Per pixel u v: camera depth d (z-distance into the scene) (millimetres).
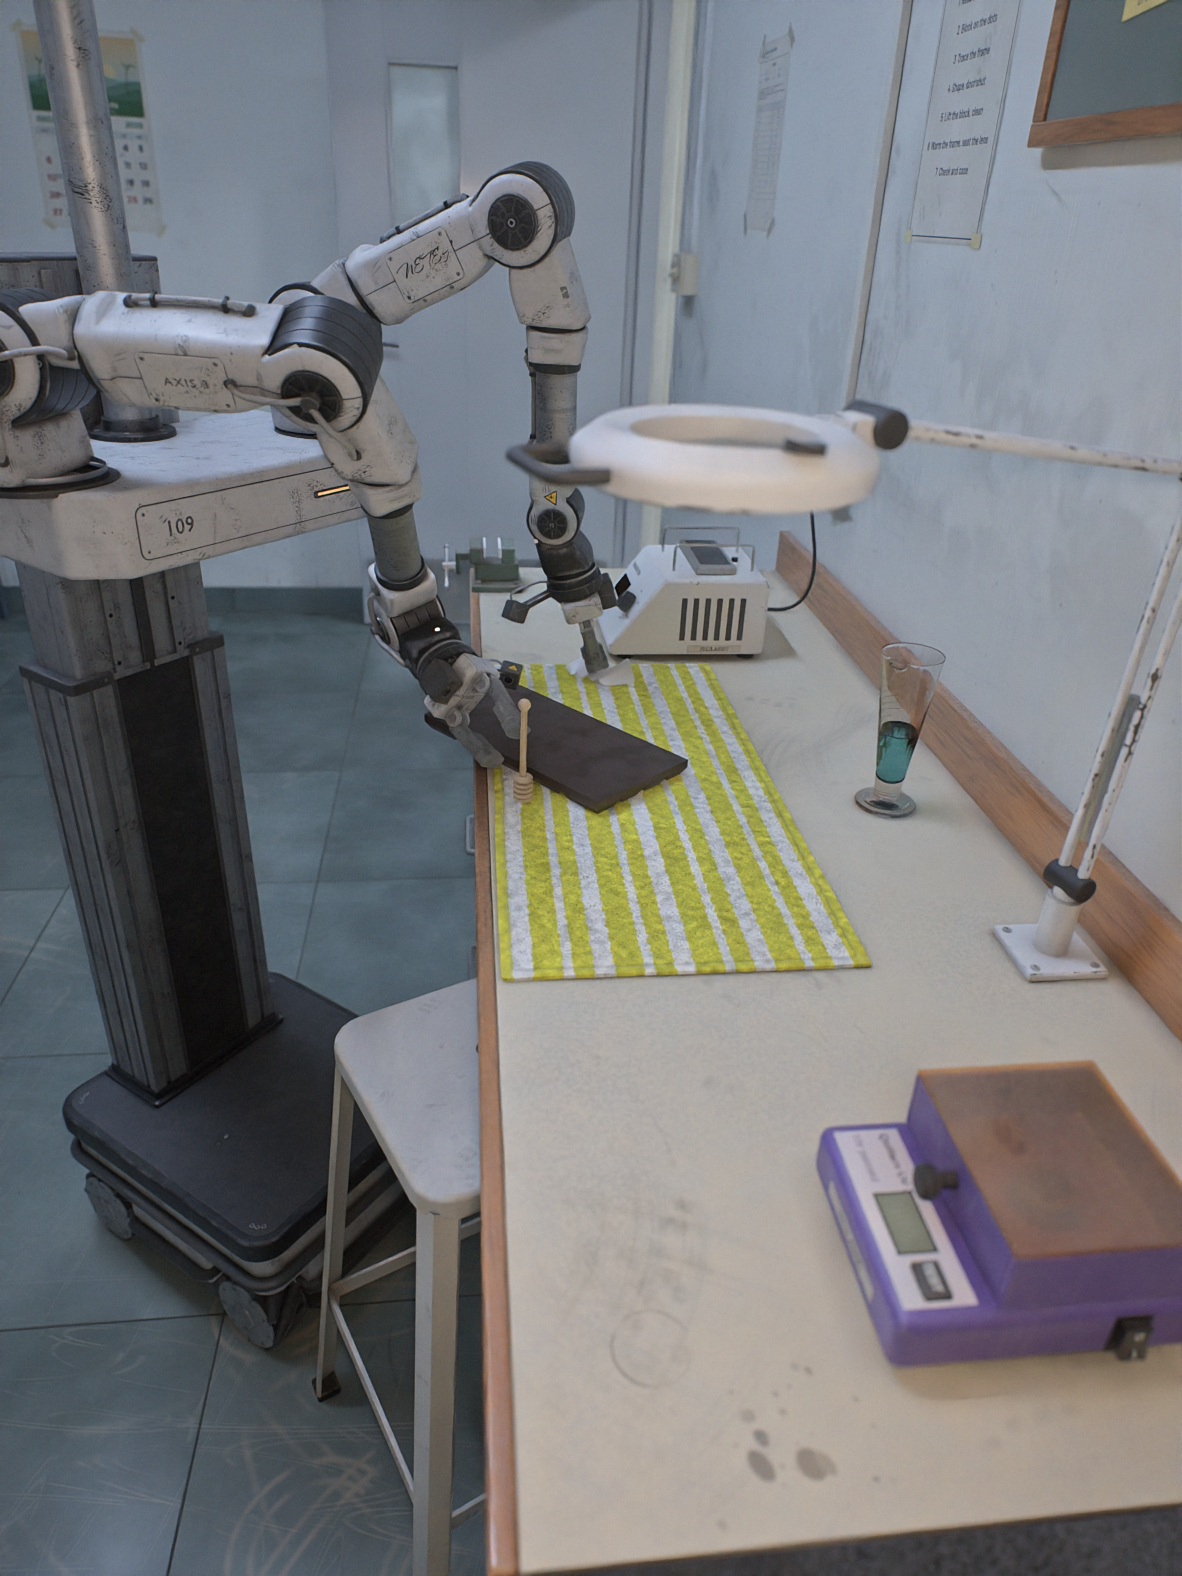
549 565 1268
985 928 927
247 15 3226
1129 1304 557
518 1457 518
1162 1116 737
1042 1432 539
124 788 1338
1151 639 862
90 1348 1471
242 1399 1418
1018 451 618
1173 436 831
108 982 1486
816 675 1428
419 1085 1048
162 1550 1256
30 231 3426
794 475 486
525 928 891
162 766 1376
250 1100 1556
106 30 3203
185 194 3427
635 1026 796
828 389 1621
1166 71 813
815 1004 827
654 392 3819
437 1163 963
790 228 1795
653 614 1416
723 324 2273
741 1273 613
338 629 3972
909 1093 747
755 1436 532
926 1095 630
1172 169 827
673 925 904
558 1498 502
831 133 1588
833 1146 644
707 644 1446
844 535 1563
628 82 3295
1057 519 997
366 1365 1466
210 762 1441
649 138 3398
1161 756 853
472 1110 1022
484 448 3768
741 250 2115
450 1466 1056
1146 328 862
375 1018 1131
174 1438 1369
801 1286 608
